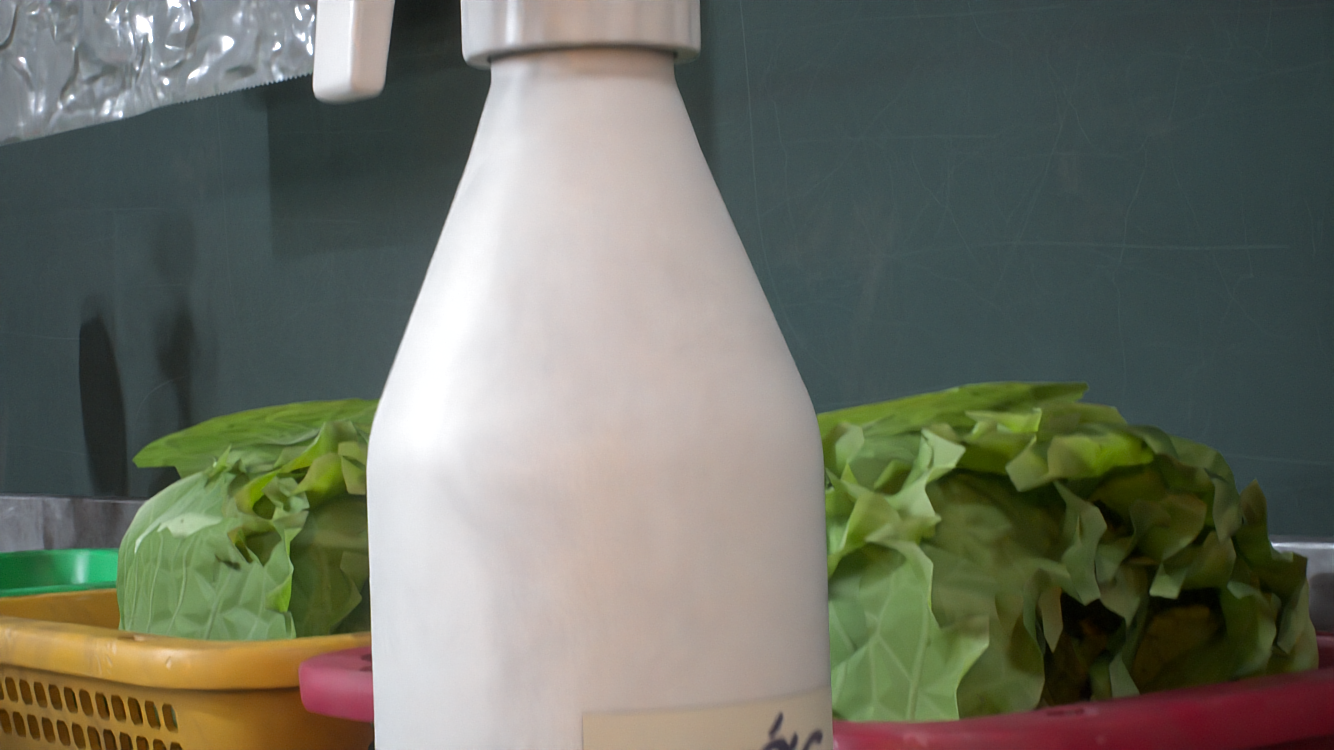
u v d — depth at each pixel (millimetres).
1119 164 727
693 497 363
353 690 600
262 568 726
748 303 381
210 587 742
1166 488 563
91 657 710
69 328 1274
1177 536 559
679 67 884
